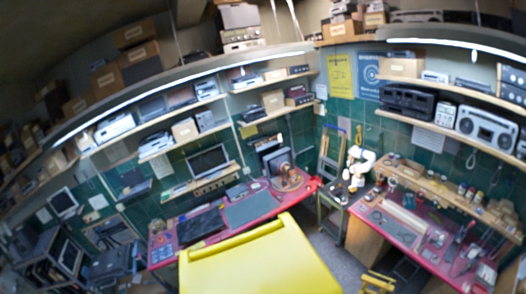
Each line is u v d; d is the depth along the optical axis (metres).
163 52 1.389
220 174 1.964
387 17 0.901
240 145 2.156
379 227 1.303
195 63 1.076
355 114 1.800
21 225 0.740
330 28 1.223
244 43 1.451
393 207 1.411
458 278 0.613
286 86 2.159
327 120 2.264
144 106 1.479
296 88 2.040
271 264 0.848
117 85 1.065
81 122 0.769
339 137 2.185
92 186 1.406
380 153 1.680
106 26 0.895
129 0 0.746
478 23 0.300
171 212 2.009
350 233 1.743
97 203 1.479
